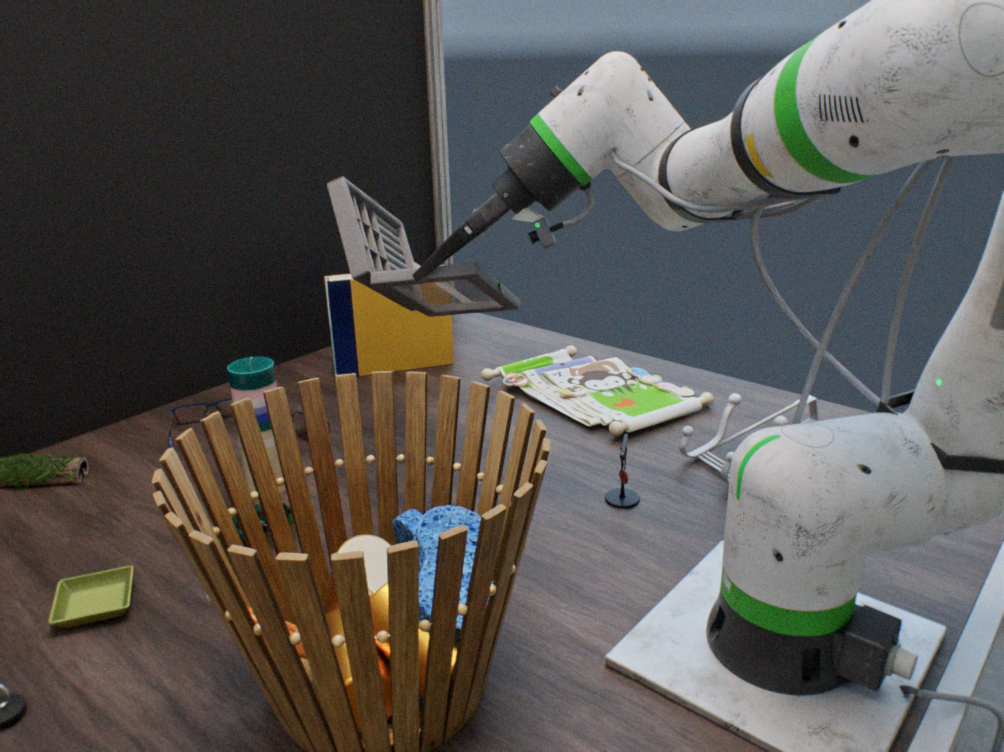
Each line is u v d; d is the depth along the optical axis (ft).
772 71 2.235
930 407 2.534
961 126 1.762
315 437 2.908
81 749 2.494
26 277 4.166
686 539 3.491
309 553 2.917
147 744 2.511
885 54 1.731
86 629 3.023
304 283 5.539
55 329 4.337
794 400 4.790
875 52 1.750
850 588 2.525
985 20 1.674
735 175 2.548
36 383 4.322
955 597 3.077
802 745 2.404
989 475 2.479
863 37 1.787
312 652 2.093
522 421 2.638
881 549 2.539
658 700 2.640
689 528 3.569
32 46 3.947
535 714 2.598
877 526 2.434
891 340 2.558
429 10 5.759
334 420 4.684
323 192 5.492
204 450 4.369
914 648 2.772
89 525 3.695
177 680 2.770
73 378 4.470
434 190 6.260
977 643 2.852
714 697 2.594
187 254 4.832
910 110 1.751
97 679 2.778
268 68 4.968
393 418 2.962
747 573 2.572
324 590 2.958
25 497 3.940
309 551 2.916
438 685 2.296
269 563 2.779
